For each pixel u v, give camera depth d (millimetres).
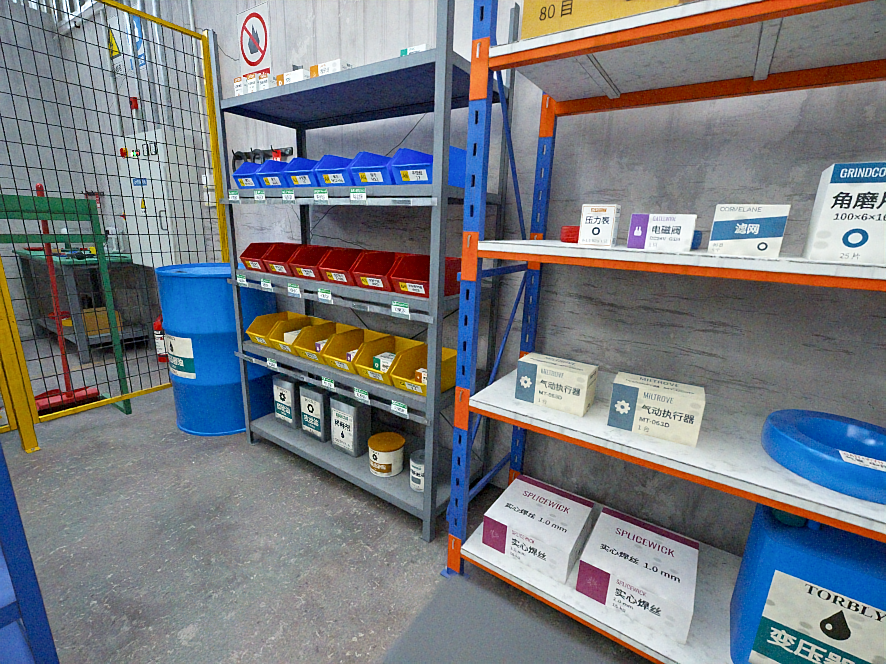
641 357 1434
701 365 1336
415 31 1680
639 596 1080
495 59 968
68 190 3921
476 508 1737
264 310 2262
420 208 1833
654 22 782
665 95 1183
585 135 1398
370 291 1467
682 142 1250
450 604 178
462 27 1566
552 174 1484
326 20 1926
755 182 1173
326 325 1936
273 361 1832
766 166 1153
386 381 1557
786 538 901
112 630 1170
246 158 2422
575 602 1148
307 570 1396
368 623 1220
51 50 3668
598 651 1165
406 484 1684
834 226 742
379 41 1785
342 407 1838
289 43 2087
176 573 1364
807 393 1198
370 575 1386
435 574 1400
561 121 1432
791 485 833
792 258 798
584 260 942
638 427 1021
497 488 1875
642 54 969
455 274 1448
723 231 847
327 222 2183
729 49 925
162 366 3215
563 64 1046
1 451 666
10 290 3714
